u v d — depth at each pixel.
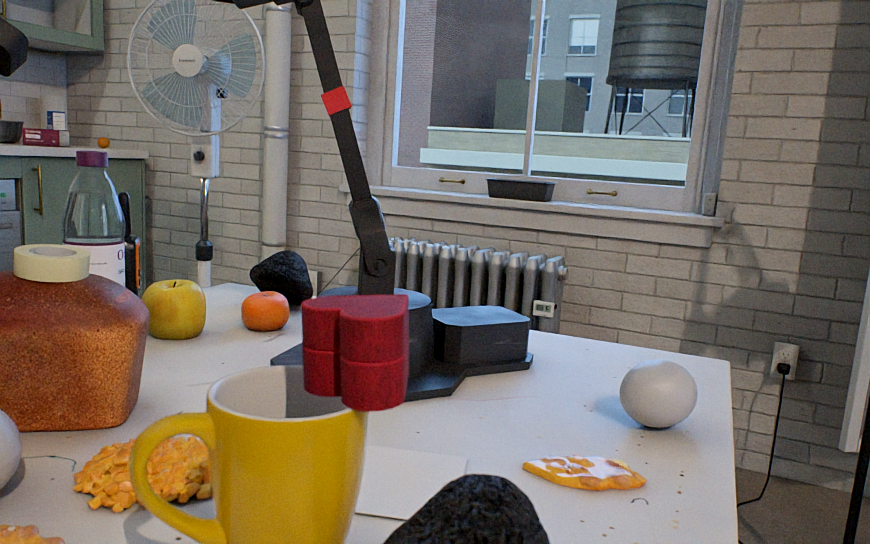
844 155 2.063
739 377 2.273
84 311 0.543
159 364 0.737
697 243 2.260
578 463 0.539
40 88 3.344
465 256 2.395
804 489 2.181
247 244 3.103
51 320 0.532
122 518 0.438
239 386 0.403
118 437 0.554
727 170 2.207
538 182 2.460
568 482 0.517
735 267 2.234
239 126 3.036
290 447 0.342
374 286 0.701
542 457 0.565
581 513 0.479
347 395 0.358
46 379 0.541
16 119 3.258
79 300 0.546
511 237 2.554
